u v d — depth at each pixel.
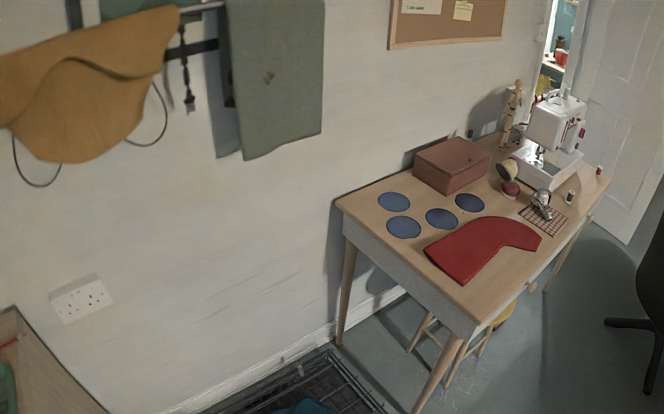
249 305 1.174
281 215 1.052
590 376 1.381
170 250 0.876
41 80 0.416
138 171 0.721
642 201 1.893
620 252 2.044
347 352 1.549
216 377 1.276
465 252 0.965
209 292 1.034
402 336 1.615
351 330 1.637
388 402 1.369
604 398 1.275
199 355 1.152
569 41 4.258
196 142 0.774
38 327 0.710
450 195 1.172
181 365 1.122
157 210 0.798
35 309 0.687
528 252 0.976
